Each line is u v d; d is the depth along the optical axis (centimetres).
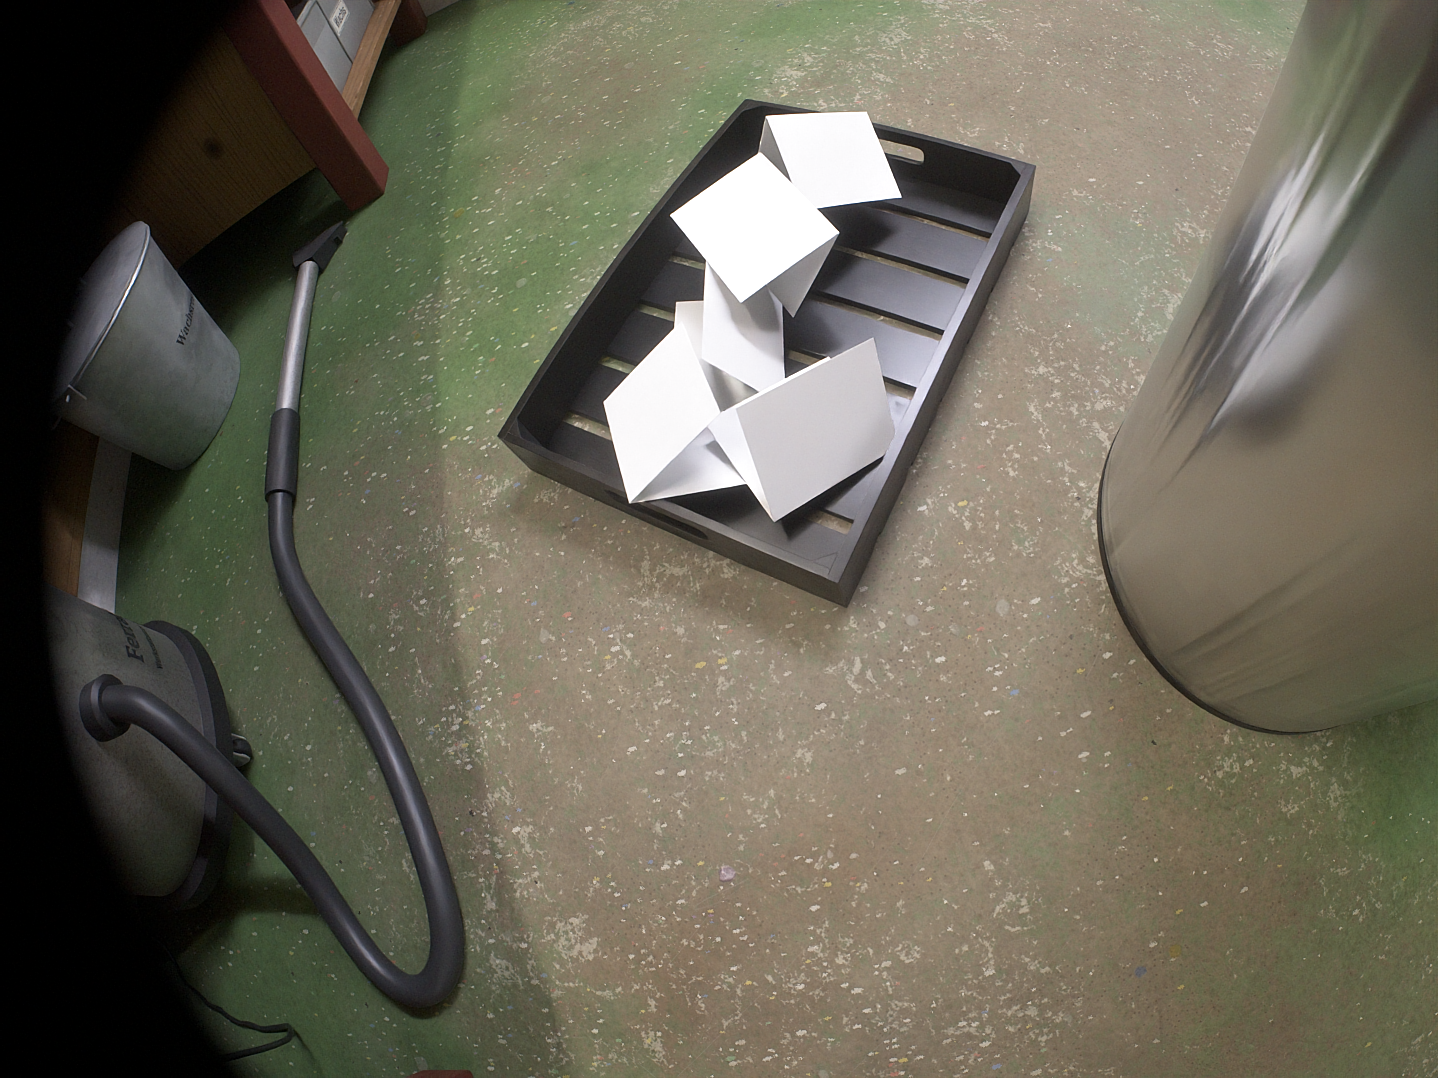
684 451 60.5
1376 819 52.1
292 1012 46.8
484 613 61.3
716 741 57.2
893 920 52.1
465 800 55.6
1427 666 31.5
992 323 69.3
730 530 55.4
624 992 50.1
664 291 71.0
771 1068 47.9
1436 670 31.5
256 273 80.8
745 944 51.6
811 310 69.3
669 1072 47.6
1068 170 76.5
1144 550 50.7
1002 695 57.7
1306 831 52.4
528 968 50.5
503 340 71.4
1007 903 52.2
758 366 63.2
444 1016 48.4
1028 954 50.7
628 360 68.6
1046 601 60.1
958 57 84.7
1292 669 41.0
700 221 62.1
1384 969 47.1
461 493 65.5
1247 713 51.8
